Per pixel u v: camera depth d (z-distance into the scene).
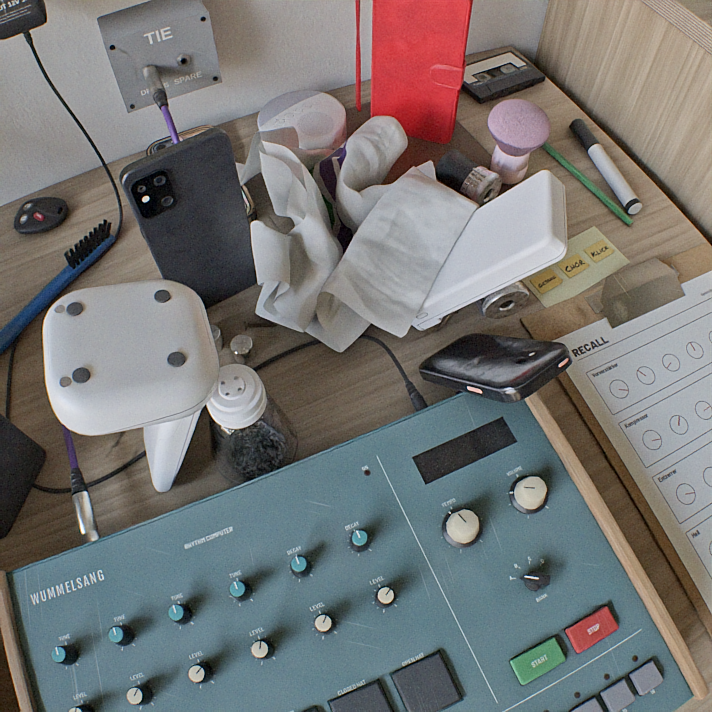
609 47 0.595
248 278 0.484
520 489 0.345
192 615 0.317
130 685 0.295
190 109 0.594
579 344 0.464
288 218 0.536
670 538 0.382
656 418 0.430
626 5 0.545
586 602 0.321
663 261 0.510
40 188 0.579
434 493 0.357
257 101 0.626
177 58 0.482
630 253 0.518
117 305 0.302
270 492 0.357
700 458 0.412
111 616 0.315
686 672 0.293
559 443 0.368
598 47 0.611
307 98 0.582
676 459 0.412
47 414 0.434
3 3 0.352
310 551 0.338
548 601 0.322
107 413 0.268
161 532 0.342
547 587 0.326
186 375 0.285
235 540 0.341
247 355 0.448
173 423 0.330
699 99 0.514
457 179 0.503
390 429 0.379
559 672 0.300
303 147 0.552
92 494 0.402
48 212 0.532
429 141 0.590
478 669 0.303
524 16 0.683
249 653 0.307
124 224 0.535
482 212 0.428
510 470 0.364
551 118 0.617
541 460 0.367
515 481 0.358
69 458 0.389
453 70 0.508
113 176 0.569
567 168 0.570
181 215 0.390
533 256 0.369
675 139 0.565
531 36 0.716
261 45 0.570
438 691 0.295
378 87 0.553
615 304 0.478
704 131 0.525
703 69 0.493
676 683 0.293
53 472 0.410
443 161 0.508
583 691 0.294
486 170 0.499
